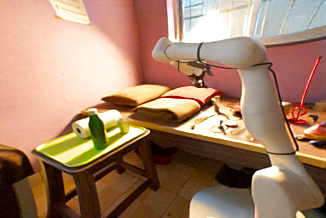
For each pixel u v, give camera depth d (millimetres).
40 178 1279
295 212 405
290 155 435
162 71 1859
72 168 666
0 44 1044
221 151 887
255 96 443
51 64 1202
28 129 1162
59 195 941
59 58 1235
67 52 1272
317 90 1265
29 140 1179
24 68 1103
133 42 1784
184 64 708
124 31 1667
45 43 1168
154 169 1057
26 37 1106
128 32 1710
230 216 656
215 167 1317
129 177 1256
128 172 1311
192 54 537
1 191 762
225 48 446
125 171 1324
